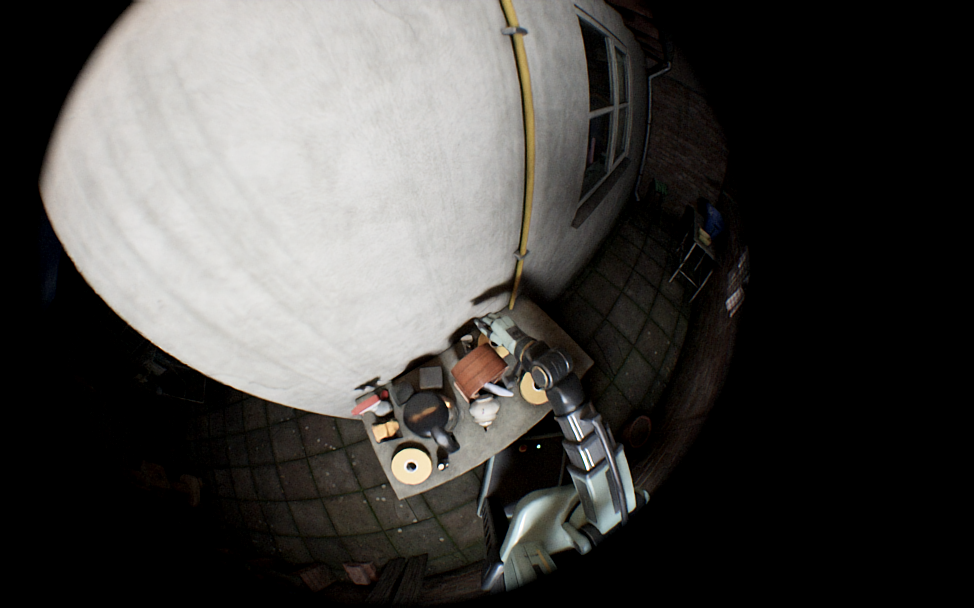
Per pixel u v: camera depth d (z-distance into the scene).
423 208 0.367
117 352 1.164
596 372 0.924
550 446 0.626
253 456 1.130
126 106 0.073
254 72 0.156
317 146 0.243
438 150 0.315
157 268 0.205
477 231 0.465
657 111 0.735
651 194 1.424
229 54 0.126
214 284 0.271
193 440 1.198
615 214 1.364
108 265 0.139
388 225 0.357
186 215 0.202
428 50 0.214
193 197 0.197
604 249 1.554
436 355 0.791
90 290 0.728
